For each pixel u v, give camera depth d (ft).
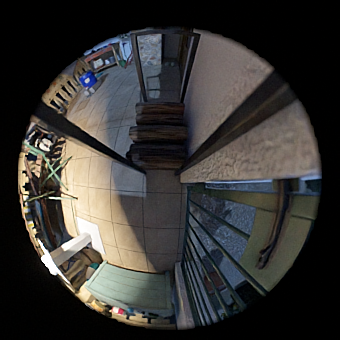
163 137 1.379
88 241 1.857
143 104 1.301
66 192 2.139
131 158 1.315
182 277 1.550
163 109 1.390
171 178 2.449
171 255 2.291
